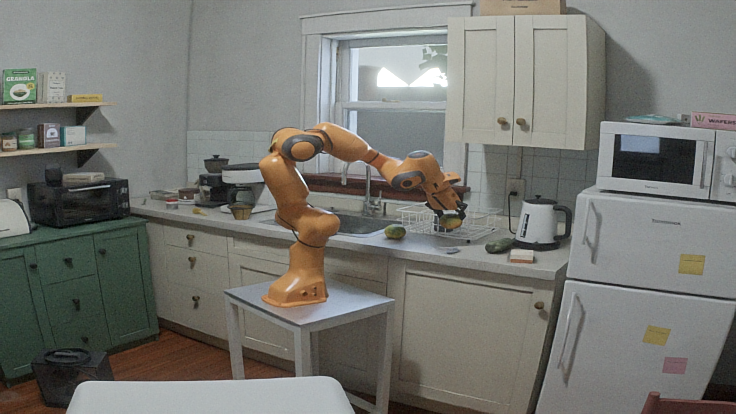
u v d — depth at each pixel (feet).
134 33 9.515
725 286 4.586
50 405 6.636
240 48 9.944
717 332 4.673
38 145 8.015
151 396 3.065
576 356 5.545
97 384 3.145
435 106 8.552
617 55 6.610
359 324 7.359
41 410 6.522
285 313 5.735
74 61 8.641
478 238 7.025
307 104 9.310
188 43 10.624
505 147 7.723
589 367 5.480
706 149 4.522
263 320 8.316
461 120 6.724
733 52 5.745
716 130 4.629
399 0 8.088
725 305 4.604
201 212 8.699
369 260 7.069
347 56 9.369
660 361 5.039
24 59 7.835
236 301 6.282
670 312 4.929
